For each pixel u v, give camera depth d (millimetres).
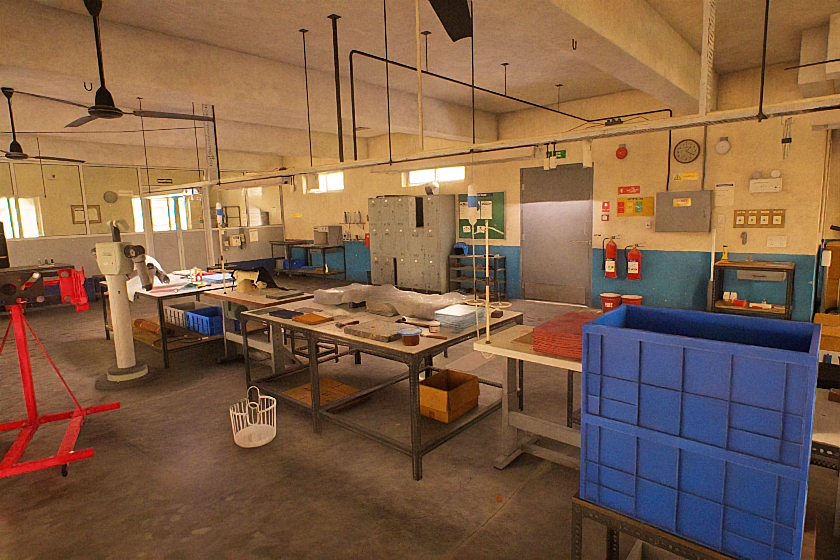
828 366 2101
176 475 2865
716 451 1358
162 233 10038
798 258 5458
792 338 1519
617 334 1503
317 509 2494
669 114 6139
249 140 7895
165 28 3824
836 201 7165
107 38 3641
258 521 2412
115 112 3329
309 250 10617
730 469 1352
